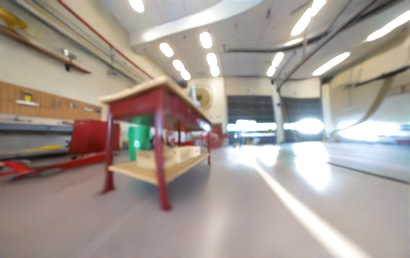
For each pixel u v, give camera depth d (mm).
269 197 705
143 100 692
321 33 4648
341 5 4425
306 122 7885
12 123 2214
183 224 467
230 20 3584
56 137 2721
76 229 492
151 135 2467
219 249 343
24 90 2573
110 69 3725
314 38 4619
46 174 1264
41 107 2635
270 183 991
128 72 4506
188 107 1089
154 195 780
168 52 5968
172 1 3621
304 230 430
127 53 4402
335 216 532
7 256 489
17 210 742
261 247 354
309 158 1816
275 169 1479
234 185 1088
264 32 4539
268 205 597
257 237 382
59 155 2746
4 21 2623
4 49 2592
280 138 8461
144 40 4346
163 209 586
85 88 3116
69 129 2526
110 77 3709
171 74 9005
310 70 7198
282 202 598
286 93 8501
